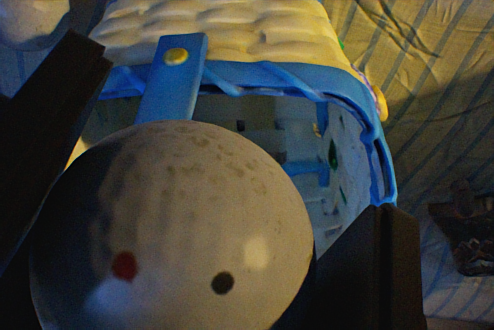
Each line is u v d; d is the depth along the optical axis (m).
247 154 0.095
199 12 0.306
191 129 0.096
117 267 0.084
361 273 0.095
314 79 0.255
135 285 0.083
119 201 0.086
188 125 0.098
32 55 0.402
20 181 0.072
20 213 0.076
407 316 0.087
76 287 0.086
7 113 0.076
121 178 0.088
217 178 0.089
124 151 0.092
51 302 0.089
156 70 0.253
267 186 0.093
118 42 0.287
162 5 0.312
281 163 0.455
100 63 0.092
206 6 0.312
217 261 0.085
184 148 0.091
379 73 0.387
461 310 0.575
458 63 0.376
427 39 0.365
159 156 0.090
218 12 0.300
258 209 0.090
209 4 0.313
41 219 0.094
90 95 0.086
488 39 0.362
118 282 0.084
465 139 0.420
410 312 0.088
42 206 0.105
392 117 0.412
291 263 0.092
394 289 0.089
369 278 0.092
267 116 0.417
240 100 0.411
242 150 0.096
